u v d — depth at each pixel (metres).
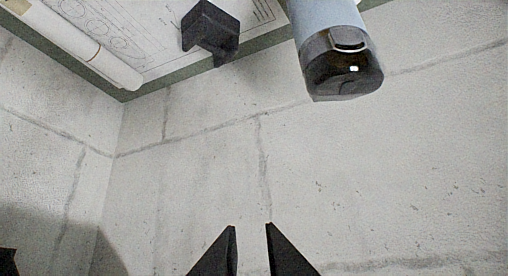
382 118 0.451
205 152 0.581
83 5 0.530
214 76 0.683
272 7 0.544
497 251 0.319
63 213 0.559
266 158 0.510
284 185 0.470
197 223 0.508
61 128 0.612
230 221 0.482
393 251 0.361
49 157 0.570
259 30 0.588
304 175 0.463
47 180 0.553
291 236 0.425
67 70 0.671
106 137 0.707
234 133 0.571
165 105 0.713
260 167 0.507
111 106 0.752
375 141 0.438
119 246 0.561
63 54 0.630
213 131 0.599
